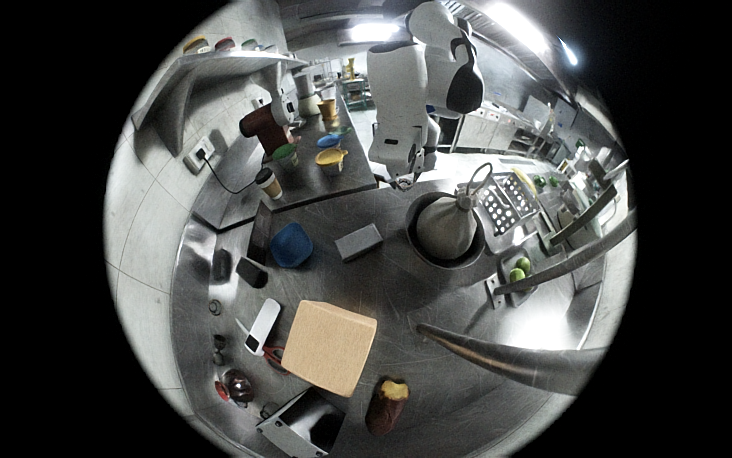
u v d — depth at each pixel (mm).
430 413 139
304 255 305
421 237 288
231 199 486
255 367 196
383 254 338
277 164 557
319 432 72
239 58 153
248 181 529
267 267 333
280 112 412
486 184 312
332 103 658
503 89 1234
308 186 461
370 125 2399
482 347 69
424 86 132
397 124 184
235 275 321
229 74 237
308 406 123
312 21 742
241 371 179
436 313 265
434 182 438
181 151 194
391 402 140
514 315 224
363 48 2656
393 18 624
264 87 310
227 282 309
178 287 165
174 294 142
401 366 216
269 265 335
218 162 424
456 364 200
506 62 693
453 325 247
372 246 330
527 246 307
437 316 262
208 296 279
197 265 269
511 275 264
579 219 144
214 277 290
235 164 529
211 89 219
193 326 166
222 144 431
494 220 314
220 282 307
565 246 271
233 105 434
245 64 245
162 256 136
